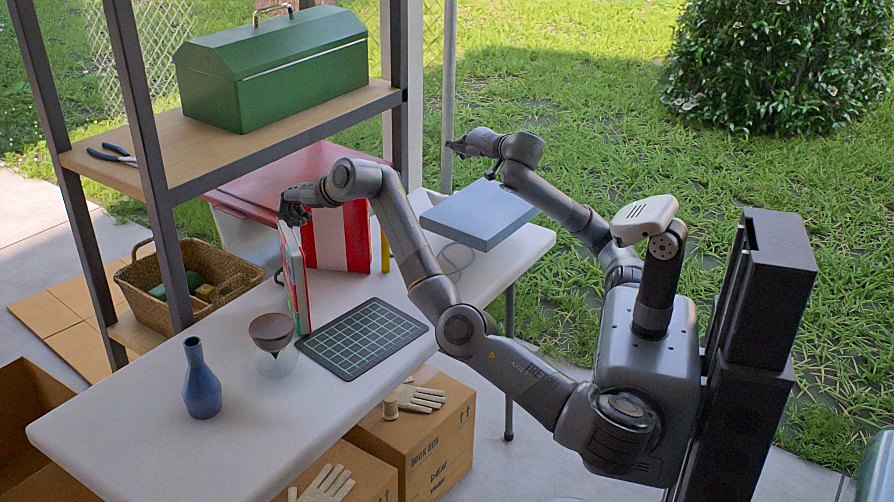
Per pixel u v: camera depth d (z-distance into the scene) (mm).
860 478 1454
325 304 1649
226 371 1449
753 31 4111
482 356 1186
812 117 4289
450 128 2921
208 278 1937
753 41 4173
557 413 1122
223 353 1496
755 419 1180
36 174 3827
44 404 1990
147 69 5281
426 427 1921
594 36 6327
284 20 1809
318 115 1785
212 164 1533
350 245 1719
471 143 1693
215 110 1684
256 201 1837
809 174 3933
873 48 4722
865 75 4481
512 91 5003
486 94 5025
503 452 2263
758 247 1097
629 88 5121
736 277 1126
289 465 1251
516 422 2375
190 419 1335
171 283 1516
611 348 1223
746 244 1130
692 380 1160
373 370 1461
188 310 1575
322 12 1886
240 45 1644
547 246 1926
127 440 1288
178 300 1542
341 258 1741
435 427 1924
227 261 1869
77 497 1644
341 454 1835
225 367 1459
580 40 6177
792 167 4012
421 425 1927
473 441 2148
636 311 1239
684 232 1159
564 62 5620
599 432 1088
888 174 3928
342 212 1674
